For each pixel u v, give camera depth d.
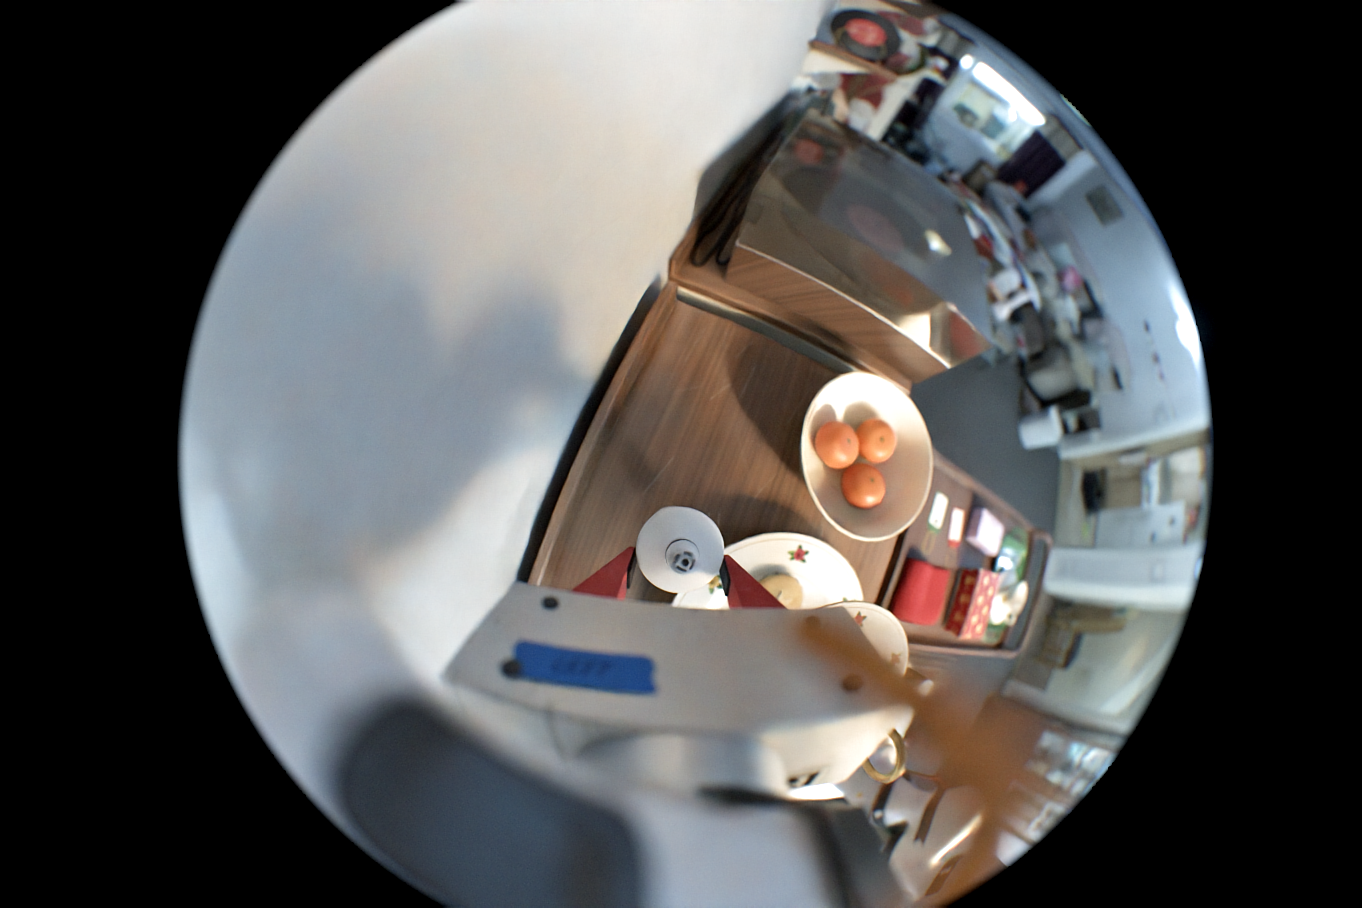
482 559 0.208
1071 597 1.167
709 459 0.367
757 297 0.405
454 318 0.102
